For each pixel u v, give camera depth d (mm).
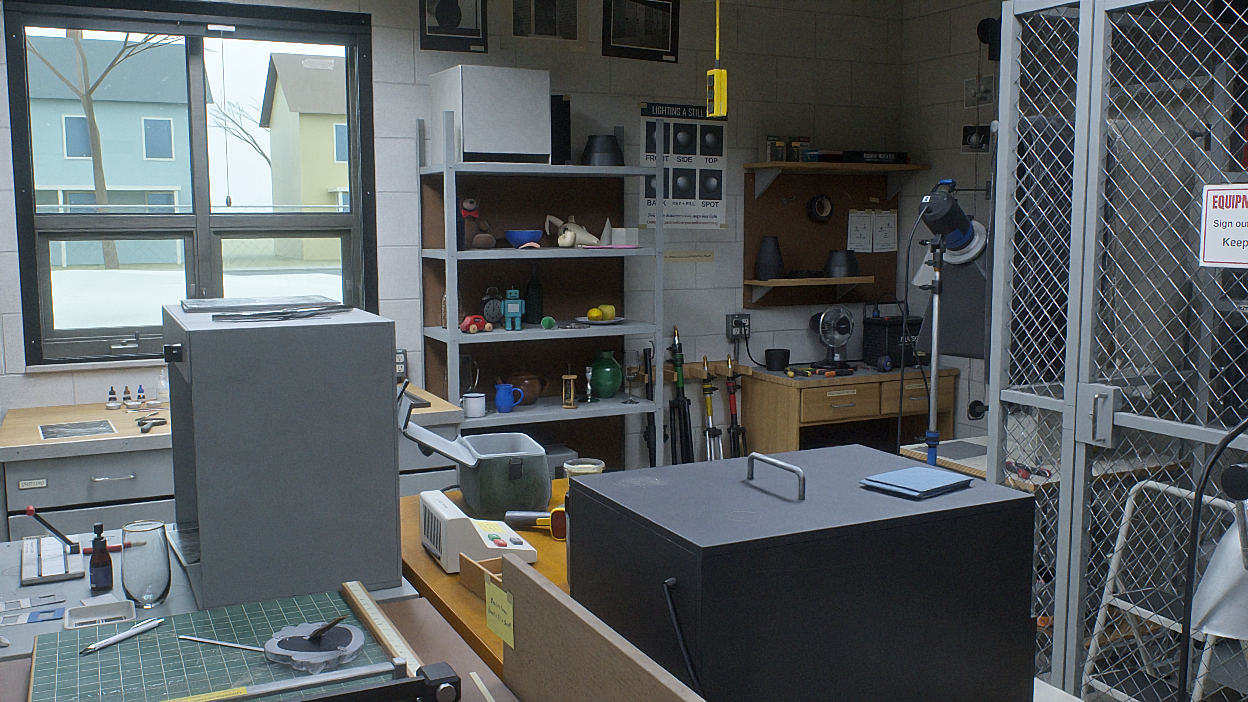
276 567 1817
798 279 4782
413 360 4293
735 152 4833
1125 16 3117
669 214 4715
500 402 4160
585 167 4116
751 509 1347
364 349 1844
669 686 1078
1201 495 813
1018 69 2955
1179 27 3218
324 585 1855
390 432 1878
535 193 4433
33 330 3716
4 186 3625
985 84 4709
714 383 4905
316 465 1829
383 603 1855
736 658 1230
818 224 5038
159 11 3779
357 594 1720
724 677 1225
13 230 3649
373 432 1865
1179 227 3362
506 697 1472
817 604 1272
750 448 4919
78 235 3934
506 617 1494
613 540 1398
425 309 4282
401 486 3618
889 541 1310
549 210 4466
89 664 1480
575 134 4494
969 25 4779
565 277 4527
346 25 4058
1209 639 2842
